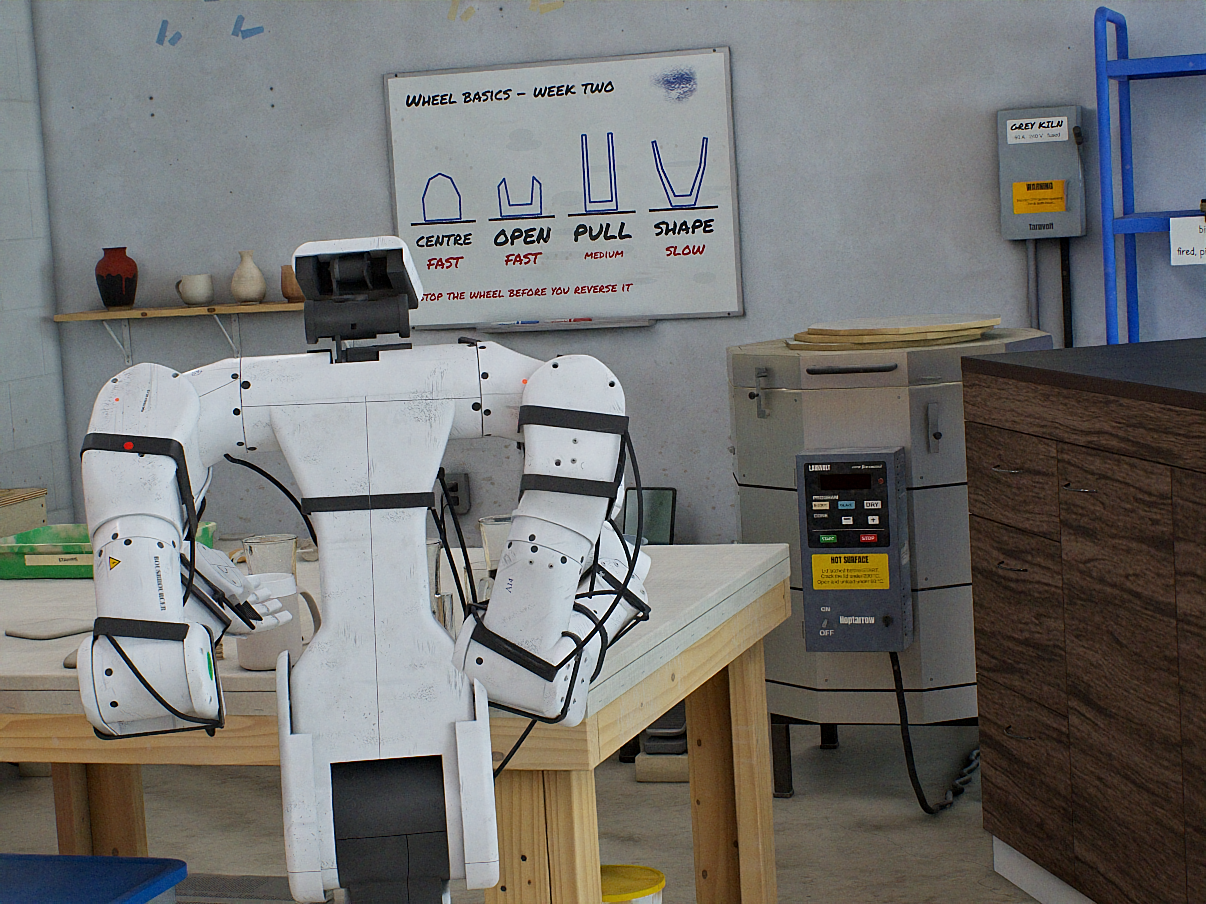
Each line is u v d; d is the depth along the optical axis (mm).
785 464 5664
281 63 7048
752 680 3921
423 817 2575
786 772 5821
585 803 3126
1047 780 4739
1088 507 4437
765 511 5741
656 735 6072
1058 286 6450
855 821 5578
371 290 2653
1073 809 4622
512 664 2577
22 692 3259
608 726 3097
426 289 6975
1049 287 6457
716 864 4023
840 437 5575
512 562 2577
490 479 7001
